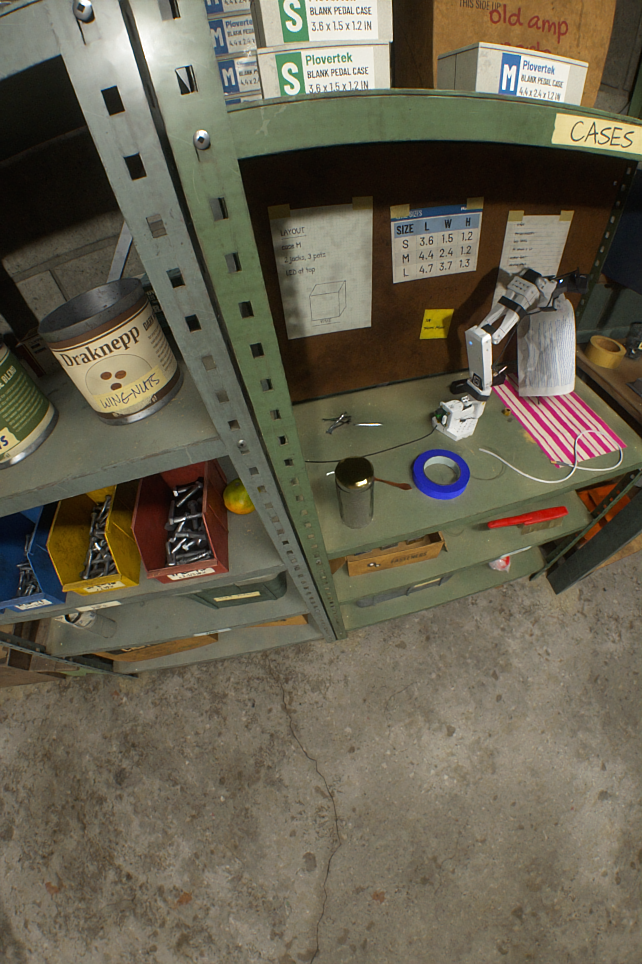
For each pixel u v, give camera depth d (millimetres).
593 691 1008
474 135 171
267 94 179
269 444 365
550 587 1282
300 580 685
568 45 241
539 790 849
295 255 586
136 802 927
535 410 792
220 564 582
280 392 315
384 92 147
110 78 112
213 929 673
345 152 456
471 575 1228
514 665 1121
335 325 726
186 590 620
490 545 921
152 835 858
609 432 724
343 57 164
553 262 676
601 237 631
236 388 299
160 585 606
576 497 979
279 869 793
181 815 904
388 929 656
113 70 110
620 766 833
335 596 816
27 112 204
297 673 1202
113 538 564
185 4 95
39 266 484
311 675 1193
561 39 237
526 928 597
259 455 375
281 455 383
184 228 187
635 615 1142
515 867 718
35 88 164
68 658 921
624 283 658
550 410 787
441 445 751
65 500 616
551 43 243
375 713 1088
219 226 192
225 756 1030
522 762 915
